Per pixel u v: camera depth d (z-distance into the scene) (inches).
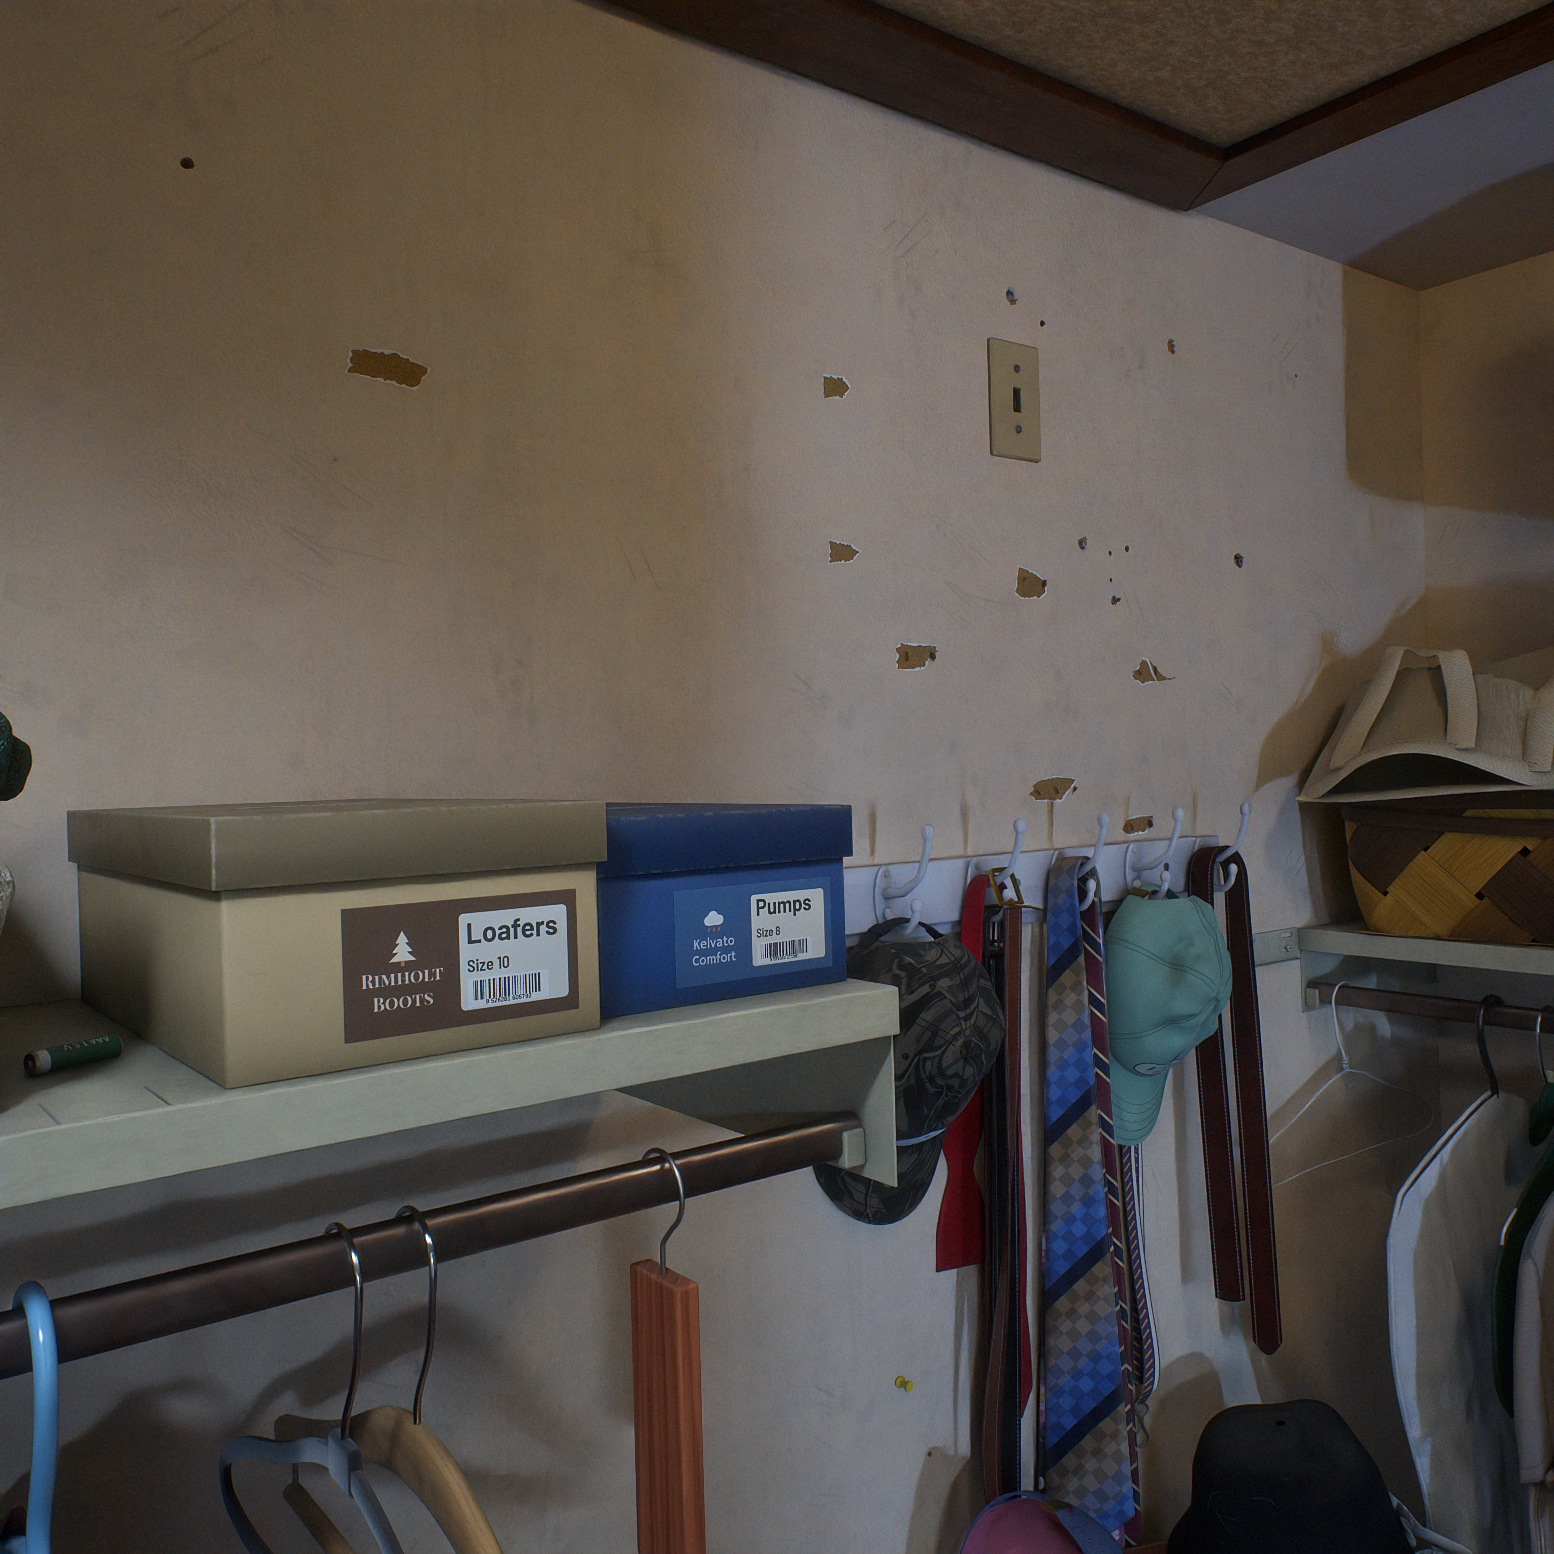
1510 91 50.32
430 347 38.56
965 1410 50.71
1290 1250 63.60
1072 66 47.34
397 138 38.08
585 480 41.52
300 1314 36.00
